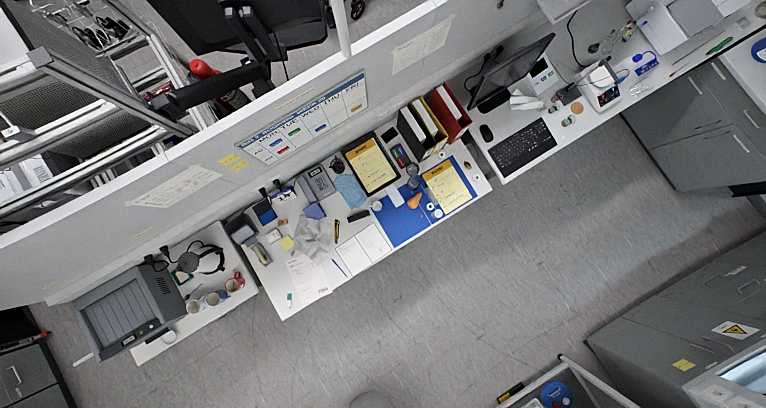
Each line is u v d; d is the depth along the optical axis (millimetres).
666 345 2106
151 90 1955
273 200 1923
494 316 2677
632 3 1938
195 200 1510
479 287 2700
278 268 1973
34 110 1229
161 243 1624
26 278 1332
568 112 1927
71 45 1322
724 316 2097
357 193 2016
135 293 1712
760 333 1888
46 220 1079
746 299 2139
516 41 1969
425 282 2700
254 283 1920
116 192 1102
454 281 2703
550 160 2818
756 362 1754
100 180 1575
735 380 1739
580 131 1916
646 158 2828
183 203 1467
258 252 1959
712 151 2317
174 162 1126
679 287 2540
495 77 1582
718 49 1957
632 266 2732
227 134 1153
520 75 1792
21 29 1168
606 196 2791
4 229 1475
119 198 1145
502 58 1957
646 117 2590
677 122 2408
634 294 2708
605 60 1600
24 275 1302
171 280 1878
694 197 2797
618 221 2769
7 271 1213
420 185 2032
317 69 1142
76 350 2619
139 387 2594
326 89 1261
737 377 1740
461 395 2611
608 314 2689
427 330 2660
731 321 2041
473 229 2749
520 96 1895
